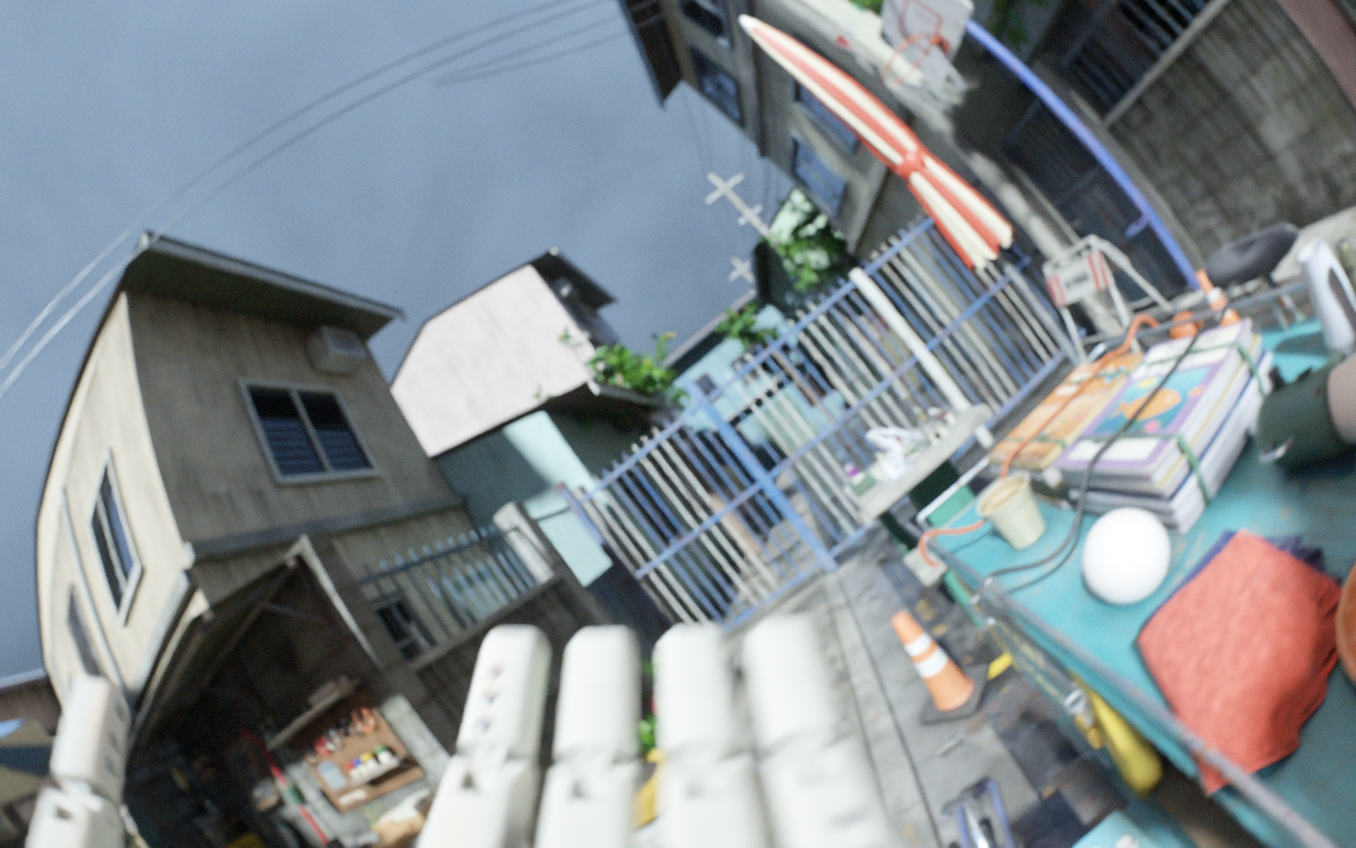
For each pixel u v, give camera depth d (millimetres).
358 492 4526
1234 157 1523
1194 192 1994
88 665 3166
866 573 3666
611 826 65
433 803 1698
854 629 2940
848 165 6456
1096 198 2998
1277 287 490
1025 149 3965
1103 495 491
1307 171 1048
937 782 1309
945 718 1570
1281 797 91
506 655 99
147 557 2553
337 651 1909
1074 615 436
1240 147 1437
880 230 7138
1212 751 134
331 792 1927
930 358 4134
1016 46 2674
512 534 3855
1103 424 535
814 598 4000
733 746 84
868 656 2502
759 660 100
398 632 3707
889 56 4230
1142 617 343
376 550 4251
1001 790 1075
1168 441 377
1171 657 237
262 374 4152
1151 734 233
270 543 3106
